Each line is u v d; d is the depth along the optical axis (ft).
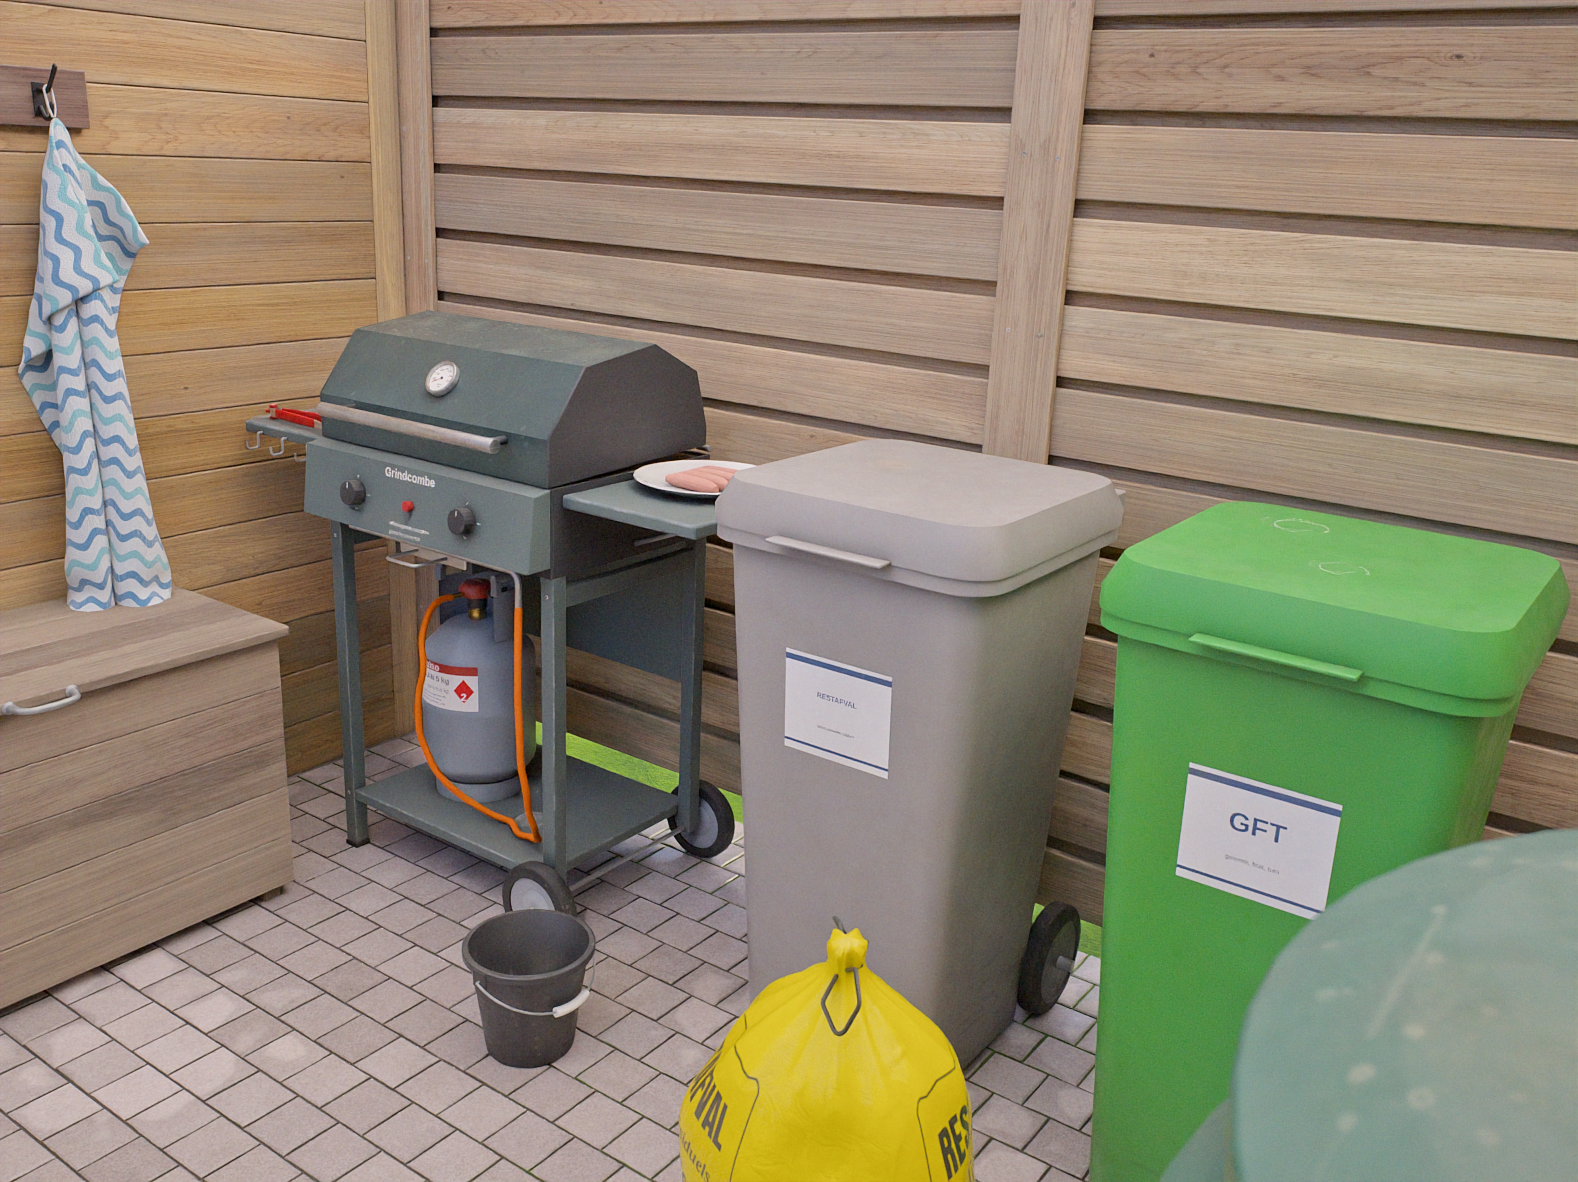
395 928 8.685
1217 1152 1.346
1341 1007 1.200
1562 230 6.213
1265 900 5.661
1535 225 6.211
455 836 8.958
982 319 7.891
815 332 8.569
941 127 7.775
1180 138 7.031
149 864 8.096
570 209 9.512
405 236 10.446
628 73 8.973
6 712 7.140
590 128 9.259
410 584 11.223
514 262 9.933
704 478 8.027
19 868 7.458
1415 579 5.564
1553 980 1.197
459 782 9.390
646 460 8.347
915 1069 5.036
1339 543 6.064
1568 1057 1.089
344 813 10.126
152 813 8.042
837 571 6.498
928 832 6.599
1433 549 6.040
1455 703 4.959
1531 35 6.064
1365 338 6.728
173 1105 7.017
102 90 8.434
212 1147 6.741
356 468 8.474
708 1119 5.193
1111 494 6.991
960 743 6.419
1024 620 6.582
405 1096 7.179
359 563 10.761
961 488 6.754
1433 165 6.395
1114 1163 6.467
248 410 9.699
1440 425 6.618
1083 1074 7.604
